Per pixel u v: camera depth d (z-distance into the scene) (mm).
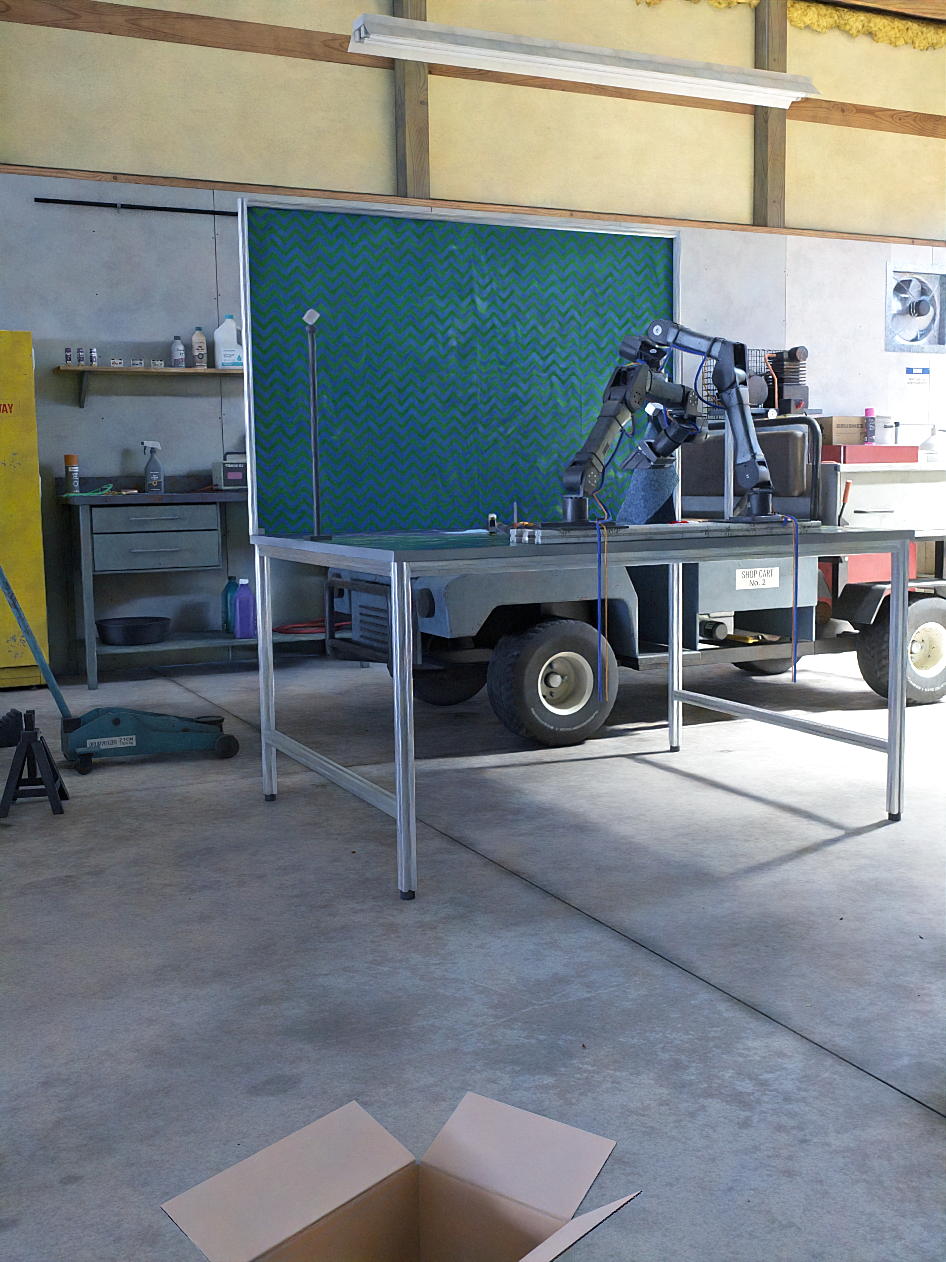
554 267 4285
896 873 3187
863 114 8749
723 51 8243
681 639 4587
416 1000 2459
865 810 3784
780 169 8340
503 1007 2420
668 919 2884
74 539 6566
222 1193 1451
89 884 3203
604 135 7943
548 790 4086
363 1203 1515
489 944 2748
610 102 7939
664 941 2749
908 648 5382
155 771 4445
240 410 7004
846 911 2918
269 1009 2428
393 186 7407
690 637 5010
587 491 3180
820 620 5655
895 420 8926
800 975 2551
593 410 4399
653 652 4948
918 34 8800
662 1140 1928
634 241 4402
